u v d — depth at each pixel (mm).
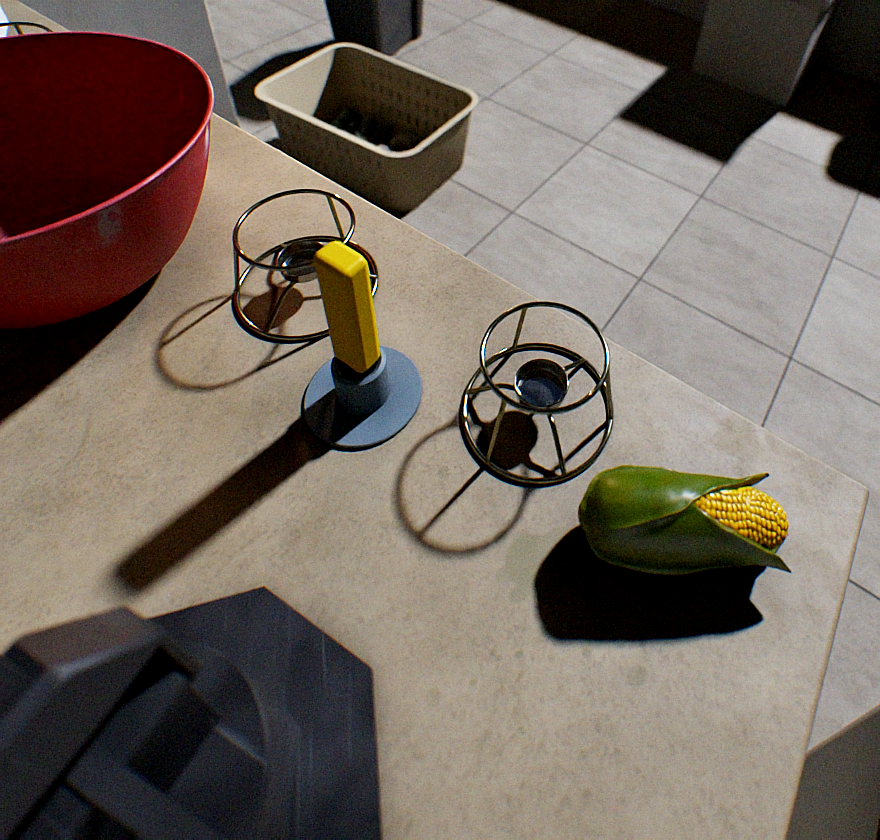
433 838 332
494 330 576
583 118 2445
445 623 403
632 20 3131
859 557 1333
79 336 527
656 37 3021
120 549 415
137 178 640
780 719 385
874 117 2683
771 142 2460
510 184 2108
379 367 484
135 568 408
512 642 400
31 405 479
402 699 373
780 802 357
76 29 1438
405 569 424
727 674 399
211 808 274
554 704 379
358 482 463
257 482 455
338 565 421
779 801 357
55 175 622
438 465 478
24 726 210
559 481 479
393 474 470
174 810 248
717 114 2569
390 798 341
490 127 2336
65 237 431
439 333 567
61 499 433
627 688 388
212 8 2774
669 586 433
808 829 549
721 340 1719
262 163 711
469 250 1866
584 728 372
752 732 379
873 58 2856
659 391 546
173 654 259
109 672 234
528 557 437
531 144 2285
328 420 492
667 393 546
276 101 1894
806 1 2393
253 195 671
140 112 626
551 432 508
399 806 339
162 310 554
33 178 613
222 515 437
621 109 2521
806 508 484
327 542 431
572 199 2085
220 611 388
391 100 2209
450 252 641
